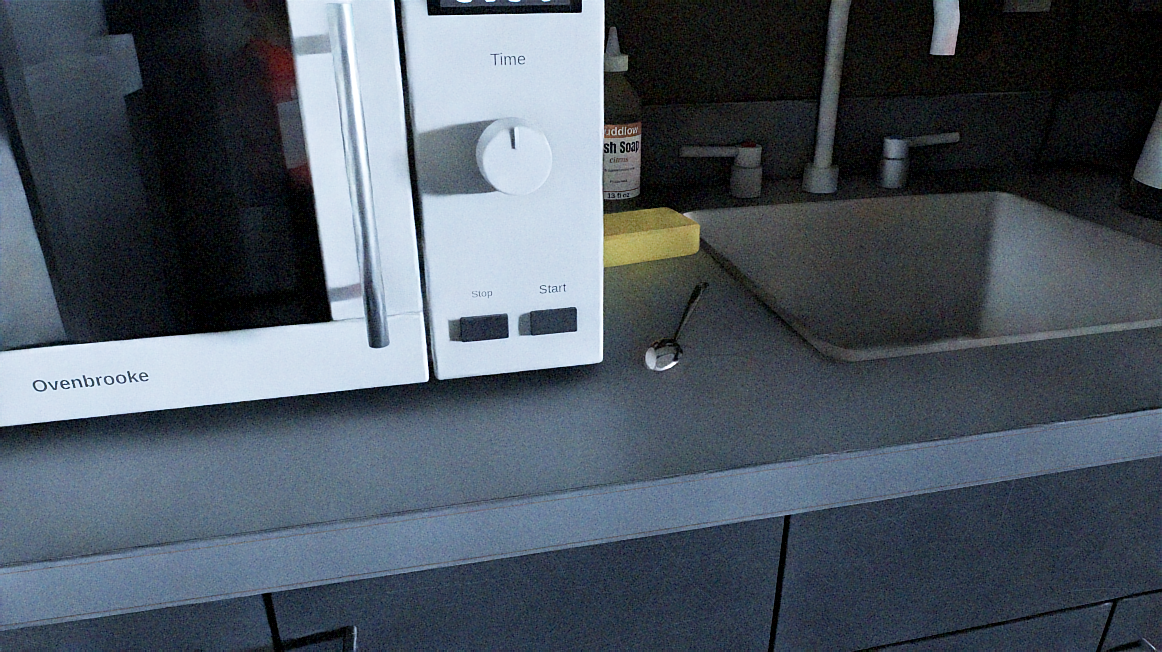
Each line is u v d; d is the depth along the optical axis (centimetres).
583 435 47.4
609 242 73.1
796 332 60.6
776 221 92.9
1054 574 57.8
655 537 48.1
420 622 46.8
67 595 38.3
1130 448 50.6
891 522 52.0
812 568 52.0
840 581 53.1
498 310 49.7
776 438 47.0
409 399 51.6
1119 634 62.6
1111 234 82.8
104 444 46.8
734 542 49.6
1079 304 87.7
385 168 44.8
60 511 40.9
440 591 46.2
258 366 47.7
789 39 99.4
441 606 46.6
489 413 49.9
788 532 50.3
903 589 54.8
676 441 46.8
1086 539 57.0
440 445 46.5
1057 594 58.8
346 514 40.6
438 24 42.4
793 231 93.9
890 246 97.6
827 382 53.3
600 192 48.1
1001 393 51.7
